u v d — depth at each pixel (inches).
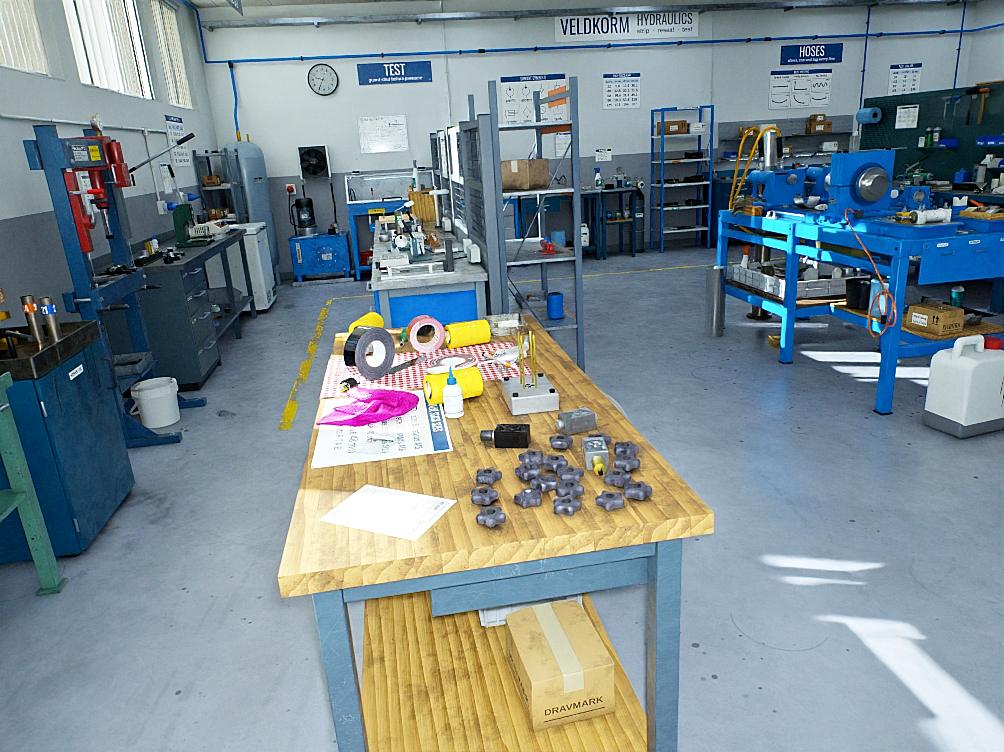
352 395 74.06
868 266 146.69
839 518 109.61
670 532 48.29
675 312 242.65
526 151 357.21
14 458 96.51
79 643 91.46
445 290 141.96
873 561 98.36
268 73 326.62
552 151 359.44
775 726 72.22
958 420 132.90
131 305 167.59
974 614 86.68
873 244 143.99
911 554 99.42
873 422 143.90
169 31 279.38
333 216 350.36
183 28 295.13
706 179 371.62
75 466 111.23
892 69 377.32
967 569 95.37
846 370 175.22
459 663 71.61
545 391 68.94
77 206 138.34
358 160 344.63
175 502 128.09
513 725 63.56
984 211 145.22
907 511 110.40
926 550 100.13
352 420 66.99
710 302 207.82
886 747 69.01
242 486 132.77
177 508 125.81
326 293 314.02
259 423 163.99
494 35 338.53
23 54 159.75
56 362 108.37
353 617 93.26
